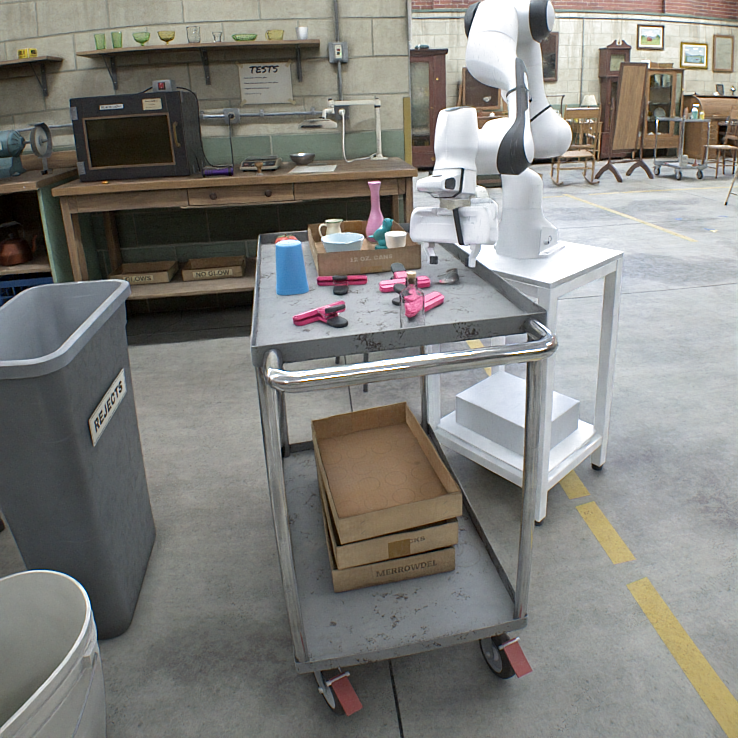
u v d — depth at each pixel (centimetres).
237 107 313.2
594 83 1012.6
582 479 177.2
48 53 290.4
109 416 126.9
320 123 273.0
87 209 258.0
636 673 110.4
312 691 110.5
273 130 319.3
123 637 122.5
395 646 101.0
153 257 328.9
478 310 97.9
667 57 1018.5
